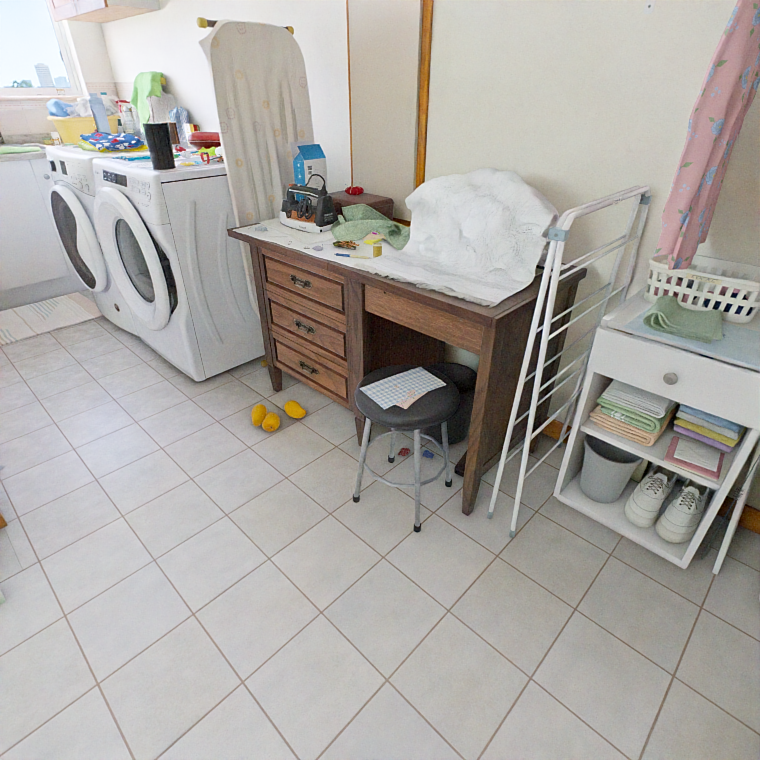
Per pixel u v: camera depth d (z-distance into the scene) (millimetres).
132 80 3338
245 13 2284
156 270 1964
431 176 1894
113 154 2313
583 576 1397
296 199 2087
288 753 1027
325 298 1678
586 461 1510
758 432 1090
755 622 1275
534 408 1263
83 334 2792
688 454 1285
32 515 1604
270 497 1672
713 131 844
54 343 2693
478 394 1336
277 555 1464
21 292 3150
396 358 1818
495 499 1535
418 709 1099
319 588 1366
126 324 2717
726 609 1307
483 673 1166
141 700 1117
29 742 1046
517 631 1256
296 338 1922
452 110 1722
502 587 1367
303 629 1264
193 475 1768
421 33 1672
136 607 1317
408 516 1595
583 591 1356
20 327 2862
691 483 1544
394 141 1913
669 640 1235
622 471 1433
